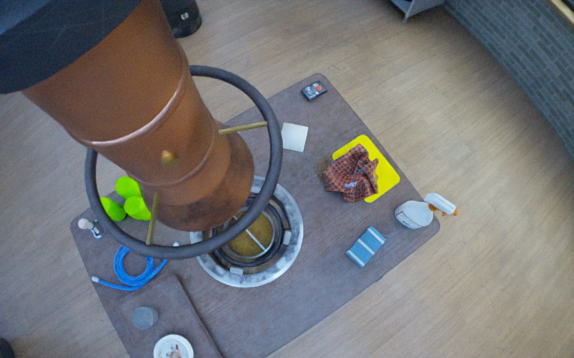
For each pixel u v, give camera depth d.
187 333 0.921
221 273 0.983
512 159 1.938
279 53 2.105
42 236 1.673
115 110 0.171
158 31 0.165
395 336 1.597
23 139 1.866
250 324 0.942
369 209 1.063
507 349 1.566
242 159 0.411
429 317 1.629
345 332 1.599
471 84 2.104
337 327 1.606
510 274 1.706
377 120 1.975
